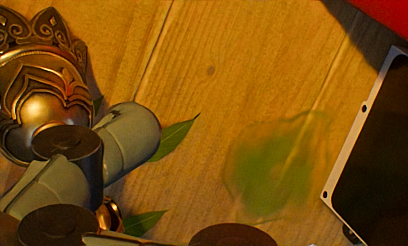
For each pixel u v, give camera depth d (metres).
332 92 0.585
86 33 0.480
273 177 0.601
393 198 0.559
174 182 0.564
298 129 0.588
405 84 0.564
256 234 0.145
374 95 0.591
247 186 0.594
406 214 0.545
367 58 0.583
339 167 0.616
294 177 0.609
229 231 0.146
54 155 0.168
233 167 0.580
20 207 0.151
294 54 0.553
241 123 0.563
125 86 0.509
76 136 0.175
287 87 0.565
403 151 0.557
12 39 0.431
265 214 0.616
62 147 0.171
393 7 0.423
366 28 0.569
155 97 0.523
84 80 0.447
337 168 0.618
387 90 0.580
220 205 0.592
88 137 0.176
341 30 0.561
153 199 0.563
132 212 0.561
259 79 0.551
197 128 0.549
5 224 0.145
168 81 0.521
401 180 0.555
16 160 0.408
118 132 0.181
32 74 0.403
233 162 0.577
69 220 0.147
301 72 0.564
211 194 0.584
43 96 0.396
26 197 0.154
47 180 0.160
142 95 0.518
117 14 0.483
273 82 0.558
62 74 0.408
